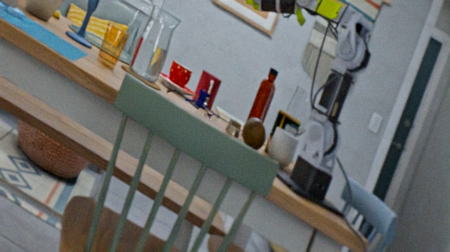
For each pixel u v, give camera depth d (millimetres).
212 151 1188
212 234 2029
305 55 4408
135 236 1534
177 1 4435
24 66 1385
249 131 1641
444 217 5181
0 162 2873
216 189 1371
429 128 5957
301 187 1432
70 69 1338
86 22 1767
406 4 4401
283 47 4412
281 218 1366
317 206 1389
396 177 5942
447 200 5231
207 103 2059
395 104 4376
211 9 4429
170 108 1191
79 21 3939
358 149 4386
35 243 2320
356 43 1469
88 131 2267
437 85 5965
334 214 1422
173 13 4434
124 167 2081
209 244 1853
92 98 1381
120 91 1219
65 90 1382
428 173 5703
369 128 4378
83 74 1337
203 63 4422
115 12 4110
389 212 1661
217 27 4425
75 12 4011
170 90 1935
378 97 4391
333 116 1471
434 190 5492
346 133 4390
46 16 1763
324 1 1557
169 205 2032
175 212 2031
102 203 1242
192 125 1186
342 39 1475
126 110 1211
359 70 1467
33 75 1385
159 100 1196
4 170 2809
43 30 1552
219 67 4419
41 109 2182
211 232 2029
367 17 4384
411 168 5953
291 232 1365
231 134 1732
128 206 1226
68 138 2039
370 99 4392
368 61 1456
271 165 1227
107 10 4107
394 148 5961
